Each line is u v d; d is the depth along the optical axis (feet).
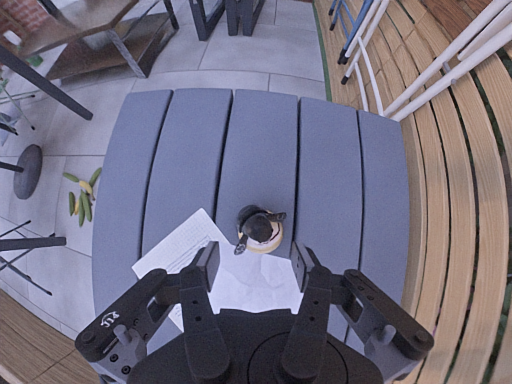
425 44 0.769
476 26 0.281
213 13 2.821
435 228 0.818
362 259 0.746
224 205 0.746
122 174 0.739
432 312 0.673
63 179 2.421
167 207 0.730
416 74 0.925
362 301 0.218
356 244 0.750
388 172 0.815
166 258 0.695
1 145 2.324
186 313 0.174
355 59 1.612
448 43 0.555
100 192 0.718
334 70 2.529
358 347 0.667
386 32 1.123
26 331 1.356
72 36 1.386
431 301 0.710
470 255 0.537
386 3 0.832
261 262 0.717
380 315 0.177
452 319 0.523
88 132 2.597
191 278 0.264
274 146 0.797
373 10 1.017
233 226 0.735
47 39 1.365
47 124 2.569
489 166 0.466
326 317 0.172
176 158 0.765
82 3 1.554
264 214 0.570
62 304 2.018
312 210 0.763
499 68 0.319
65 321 1.955
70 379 1.123
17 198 2.226
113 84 2.788
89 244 2.297
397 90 1.164
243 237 0.562
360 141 0.853
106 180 0.729
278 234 0.609
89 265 2.238
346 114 0.850
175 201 0.736
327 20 2.611
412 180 1.065
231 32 2.962
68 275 2.149
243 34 3.023
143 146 0.765
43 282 2.029
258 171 0.775
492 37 0.243
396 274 0.737
